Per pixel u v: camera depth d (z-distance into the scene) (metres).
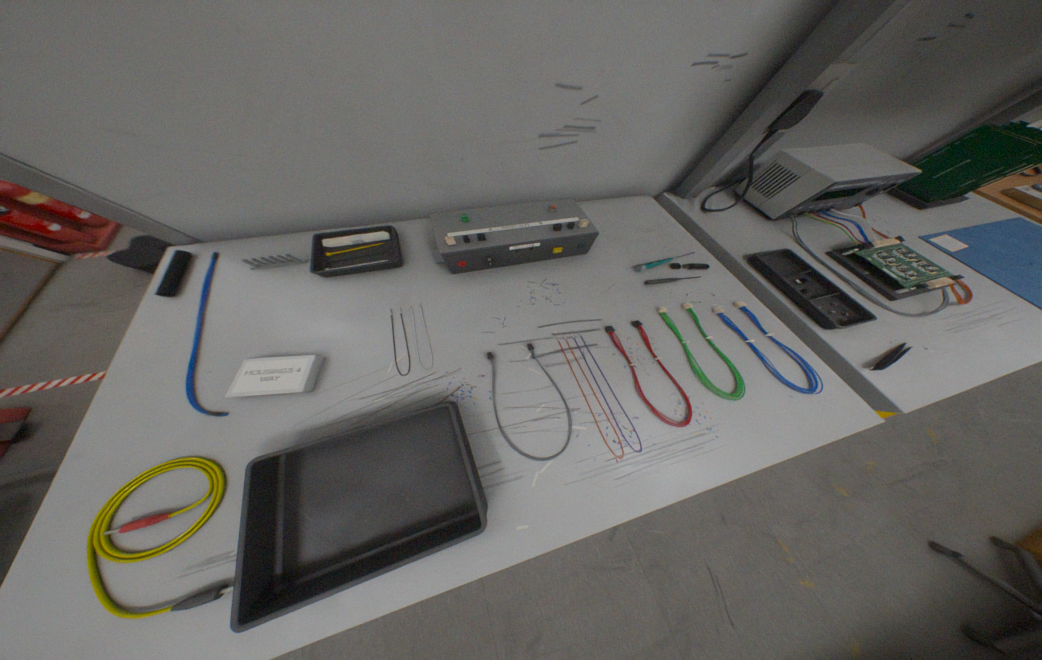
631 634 0.697
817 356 0.305
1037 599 0.789
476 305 0.314
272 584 0.173
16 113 0.192
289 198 0.317
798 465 0.952
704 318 0.325
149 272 1.201
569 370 0.276
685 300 0.339
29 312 1.090
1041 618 0.723
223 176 0.273
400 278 0.329
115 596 0.170
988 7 0.289
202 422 0.228
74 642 0.159
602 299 0.331
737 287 0.358
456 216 0.318
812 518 0.866
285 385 0.237
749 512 0.864
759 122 0.329
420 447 0.225
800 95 0.309
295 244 0.350
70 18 0.159
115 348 1.030
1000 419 1.100
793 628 0.723
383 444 0.225
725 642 0.700
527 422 0.244
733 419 0.258
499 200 0.409
